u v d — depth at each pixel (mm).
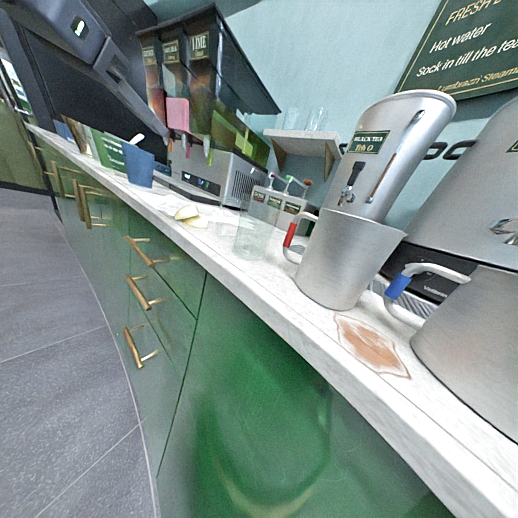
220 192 778
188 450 391
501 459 123
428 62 553
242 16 956
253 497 259
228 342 270
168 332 428
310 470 194
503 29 493
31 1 210
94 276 972
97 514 538
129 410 681
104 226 685
